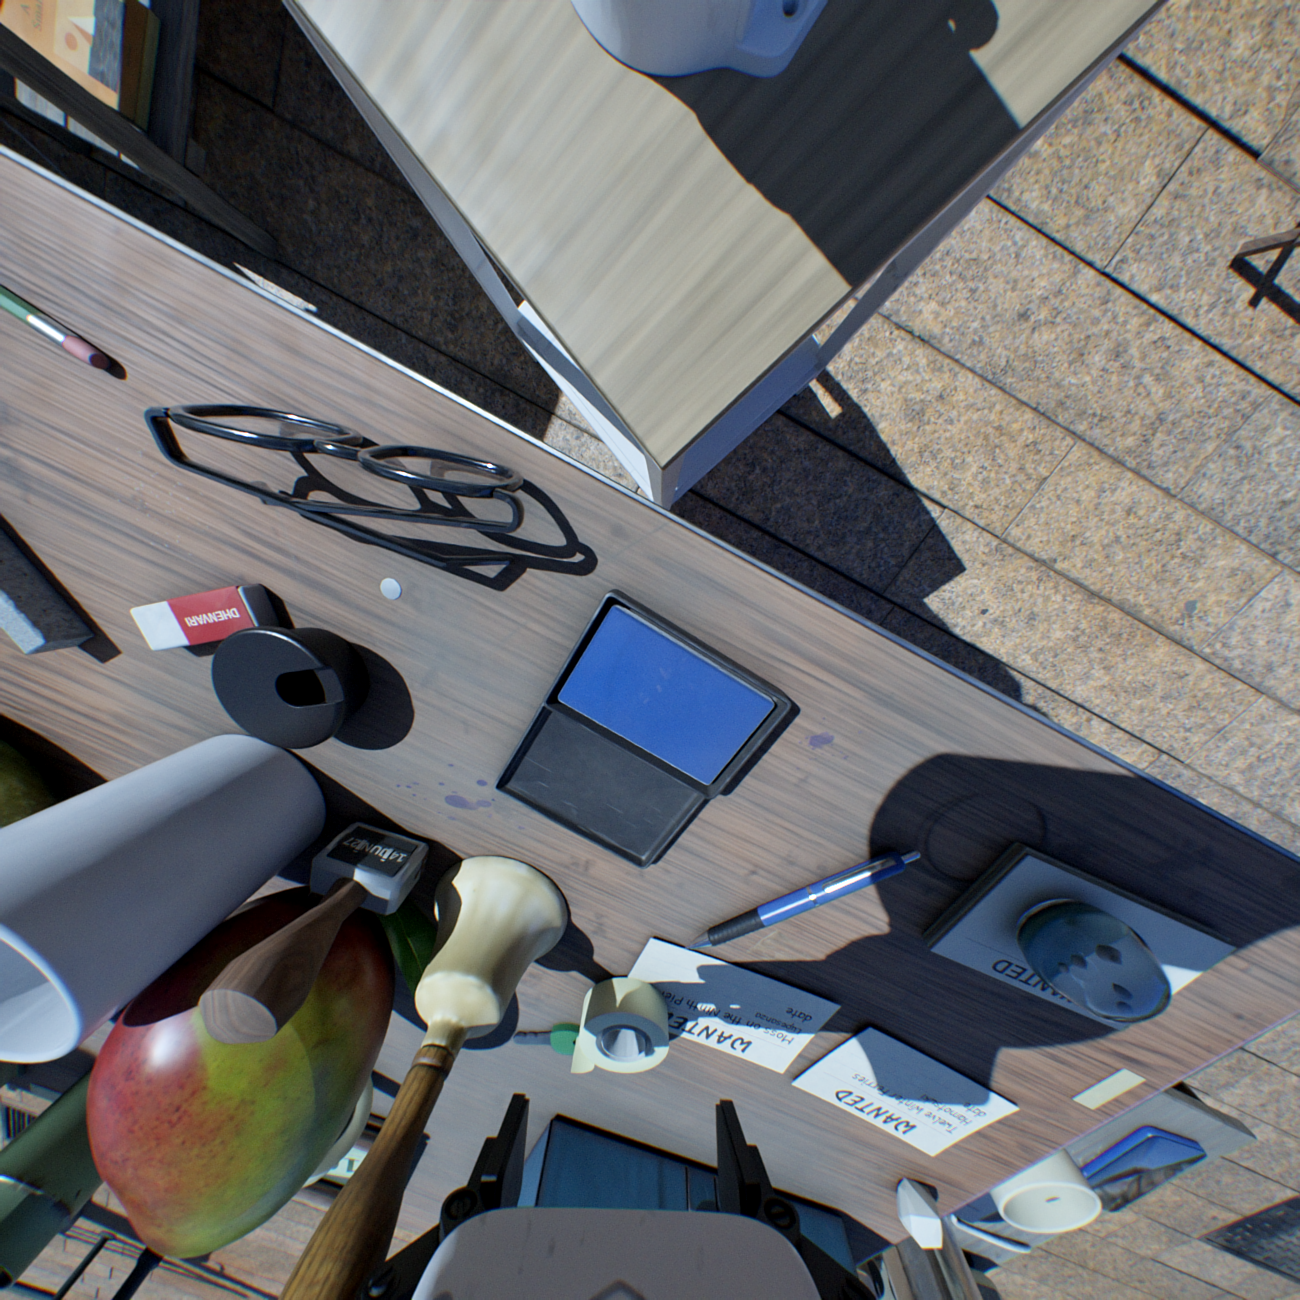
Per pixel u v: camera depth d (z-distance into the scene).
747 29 0.204
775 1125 0.278
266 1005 0.137
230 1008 0.134
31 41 0.548
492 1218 0.104
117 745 0.216
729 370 0.261
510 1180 0.137
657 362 0.263
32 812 0.203
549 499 0.161
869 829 0.198
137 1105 0.144
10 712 0.215
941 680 0.172
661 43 0.209
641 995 0.232
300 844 0.204
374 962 0.200
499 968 0.187
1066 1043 0.234
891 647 0.169
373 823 0.220
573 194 0.240
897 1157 0.279
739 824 0.203
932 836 0.197
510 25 0.219
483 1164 0.139
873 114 0.220
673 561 0.165
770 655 0.174
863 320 0.499
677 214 0.239
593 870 0.219
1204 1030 0.223
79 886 0.130
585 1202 0.259
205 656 0.195
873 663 0.172
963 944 0.205
